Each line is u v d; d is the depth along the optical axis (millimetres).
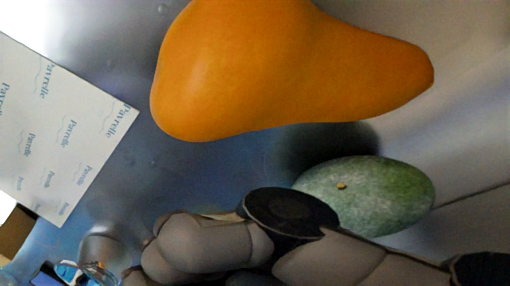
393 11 96
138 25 134
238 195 182
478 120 106
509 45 90
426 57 89
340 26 86
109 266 276
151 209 231
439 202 133
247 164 163
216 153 166
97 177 231
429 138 117
